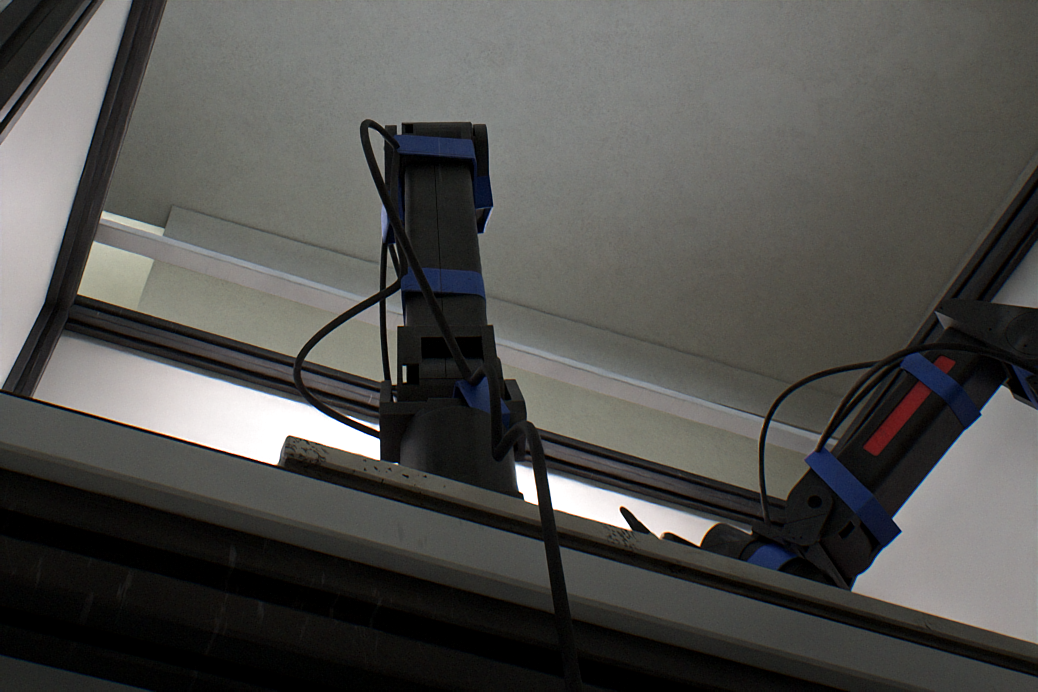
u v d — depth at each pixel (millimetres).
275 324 2229
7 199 906
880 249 2418
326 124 2282
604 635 409
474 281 650
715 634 417
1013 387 942
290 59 2217
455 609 394
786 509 907
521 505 456
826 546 873
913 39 2200
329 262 2417
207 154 2312
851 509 874
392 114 2272
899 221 2387
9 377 1367
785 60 2220
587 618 412
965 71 2231
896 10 2173
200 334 1566
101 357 1506
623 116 2274
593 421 2302
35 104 883
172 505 387
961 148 2308
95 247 5615
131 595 352
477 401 534
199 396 1508
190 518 387
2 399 392
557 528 453
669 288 2463
